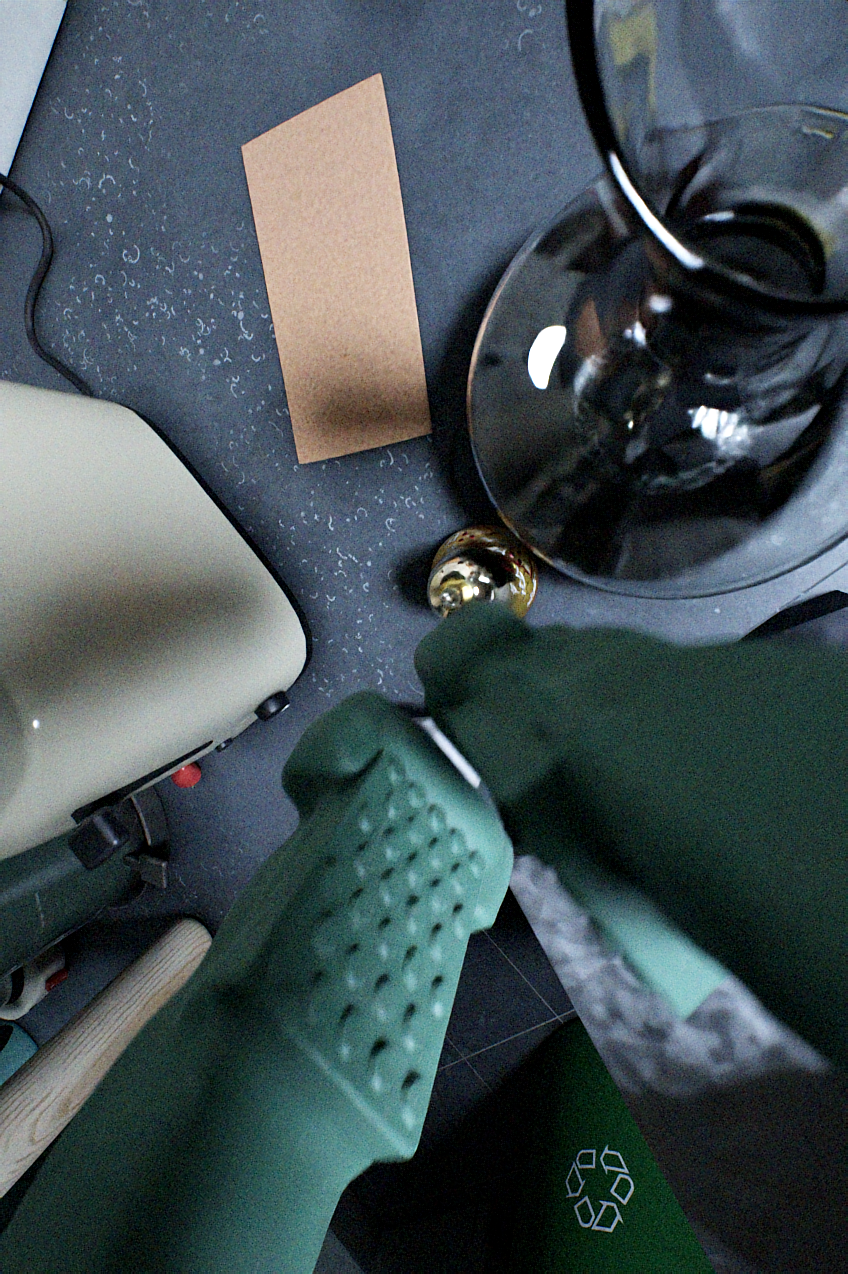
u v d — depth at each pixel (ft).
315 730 0.218
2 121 1.163
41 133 1.192
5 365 1.380
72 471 0.902
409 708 1.154
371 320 1.000
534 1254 3.228
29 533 0.760
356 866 0.165
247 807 1.394
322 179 0.979
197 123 1.053
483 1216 5.347
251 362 1.120
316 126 0.964
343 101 0.938
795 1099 1.130
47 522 0.795
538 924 1.269
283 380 1.101
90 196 1.179
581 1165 3.471
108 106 1.117
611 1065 1.277
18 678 0.644
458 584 0.826
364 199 0.959
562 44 0.814
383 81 0.915
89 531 0.843
